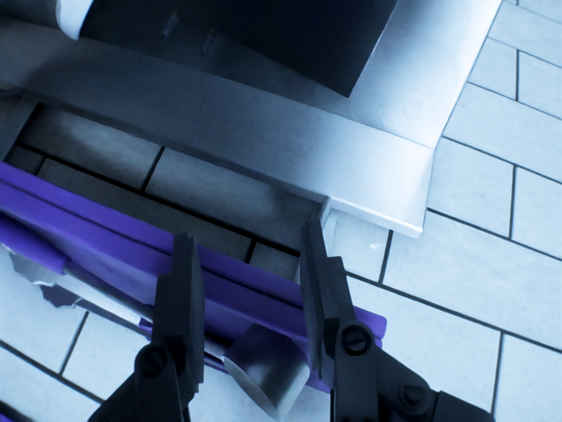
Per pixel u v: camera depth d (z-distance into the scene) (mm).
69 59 557
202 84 542
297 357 278
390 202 482
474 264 496
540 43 658
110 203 512
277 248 499
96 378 429
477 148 567
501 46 648
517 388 437
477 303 476
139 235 262
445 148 561
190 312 135
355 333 131
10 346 439
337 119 526
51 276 347
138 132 520
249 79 536
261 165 496
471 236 511
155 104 528
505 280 488
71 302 405
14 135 537
